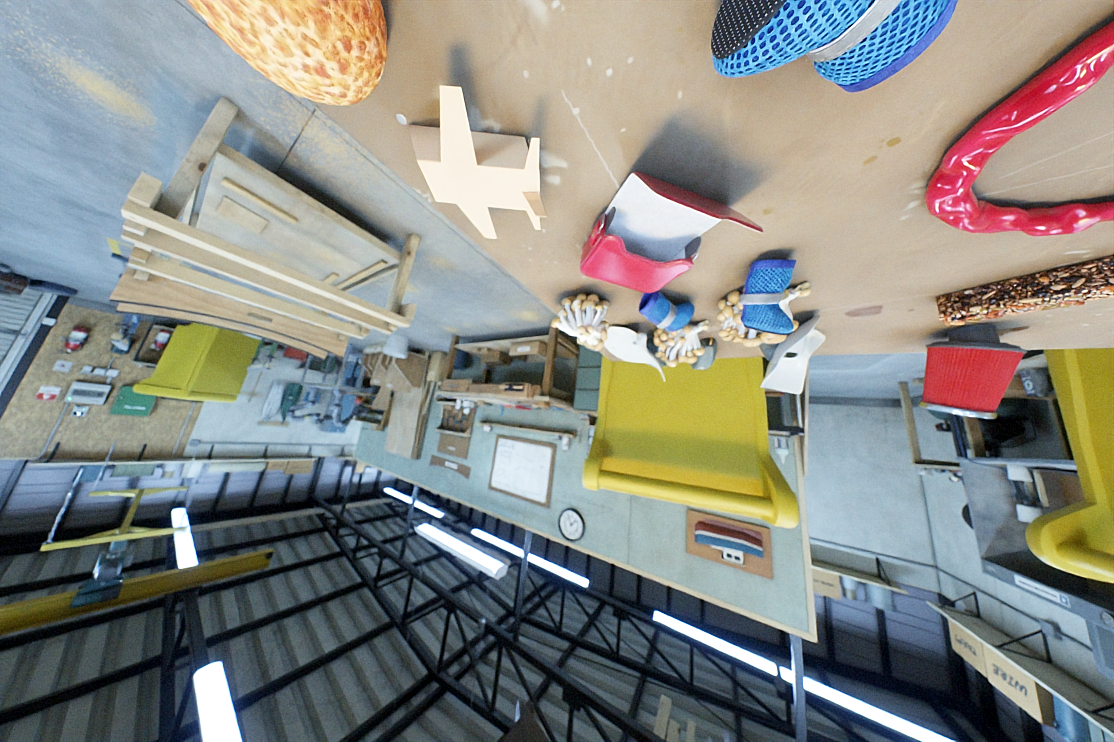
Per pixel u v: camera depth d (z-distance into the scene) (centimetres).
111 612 290.0
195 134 107.8
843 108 17.5
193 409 473.2
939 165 19.9
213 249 87.4
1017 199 21.3
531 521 295.1
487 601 463.8
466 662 336.4
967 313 31.9
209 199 120.6
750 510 99.4
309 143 106.8
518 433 336.6
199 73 85.8
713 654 294.6
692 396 127.1
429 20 16.0
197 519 474.1
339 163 114.5
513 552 455.8
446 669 332.8
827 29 11.3
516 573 560.3
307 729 251.9
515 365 370.2
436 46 17.2
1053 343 41.2
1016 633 225.9
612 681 323.6
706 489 106.0
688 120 19.5
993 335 38.3
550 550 584.3
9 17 74.3
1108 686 168.1
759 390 117.3
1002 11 12.7
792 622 174.2
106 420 400.3
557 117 20.4
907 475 343.3
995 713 250.3
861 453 370.7
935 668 299.8
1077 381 86.4
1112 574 69.5
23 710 205.1
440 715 278.1
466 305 245.8
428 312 274.6
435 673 310.8
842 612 348.4
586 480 118.0
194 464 456.9
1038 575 178.2
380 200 132.9
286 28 12.7
